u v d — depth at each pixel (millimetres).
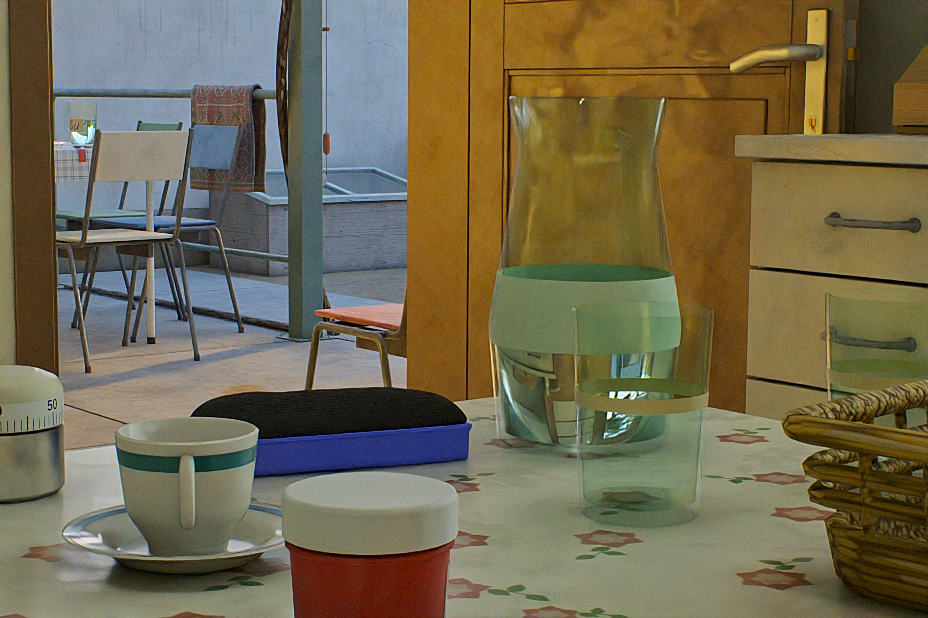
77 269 9384
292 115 6838
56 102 9220
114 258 9513
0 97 2795
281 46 6769
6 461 869
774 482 935
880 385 895
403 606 625
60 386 896
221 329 7206
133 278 6623
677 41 2936
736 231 2865
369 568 619
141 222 6912
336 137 10335
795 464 982
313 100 6817
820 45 2692
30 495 877
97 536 767
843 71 2677
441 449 976
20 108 2810
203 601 708
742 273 2861
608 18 3061
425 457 973
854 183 2316
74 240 6126
